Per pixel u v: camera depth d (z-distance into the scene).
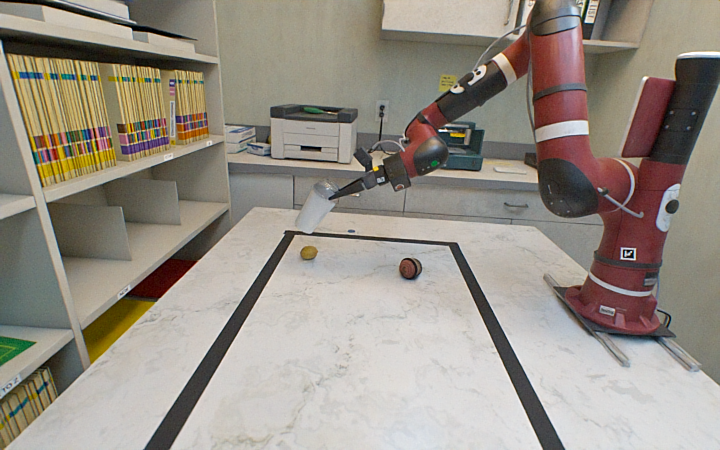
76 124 0.766
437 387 0.677
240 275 1.018
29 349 0.696
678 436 0.609
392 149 2.108
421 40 1.861
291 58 1.957
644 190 0.793
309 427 0.580
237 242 1.223
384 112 2.025
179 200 1.586
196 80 1.279
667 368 0.767
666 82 0.719
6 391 0.622
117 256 1.044
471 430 0.594
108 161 0.868
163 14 1.329
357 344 0.776
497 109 2.035
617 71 1.765
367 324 0.844
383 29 1.613
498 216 1.668
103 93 0.884
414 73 1.974
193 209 1.490
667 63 1.469
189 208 1.498
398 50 1.933
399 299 0.954
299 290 0.964
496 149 2.097
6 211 0.602
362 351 0.756
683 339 1.315
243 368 0.690
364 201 1.654
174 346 0.734
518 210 1.656
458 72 1.967
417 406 0.633
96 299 0.862
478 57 1.938
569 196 0.763
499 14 1.575
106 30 0.867
